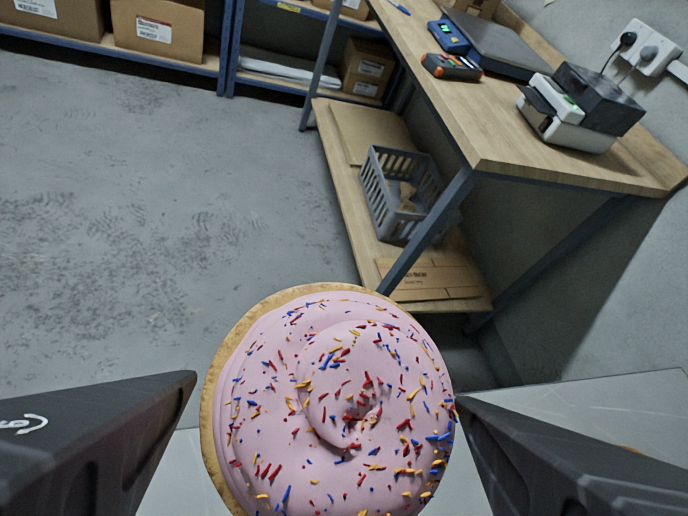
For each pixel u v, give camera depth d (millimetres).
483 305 1465
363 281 1347
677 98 1003
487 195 1625
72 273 1244
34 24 1741
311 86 1978
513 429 72
